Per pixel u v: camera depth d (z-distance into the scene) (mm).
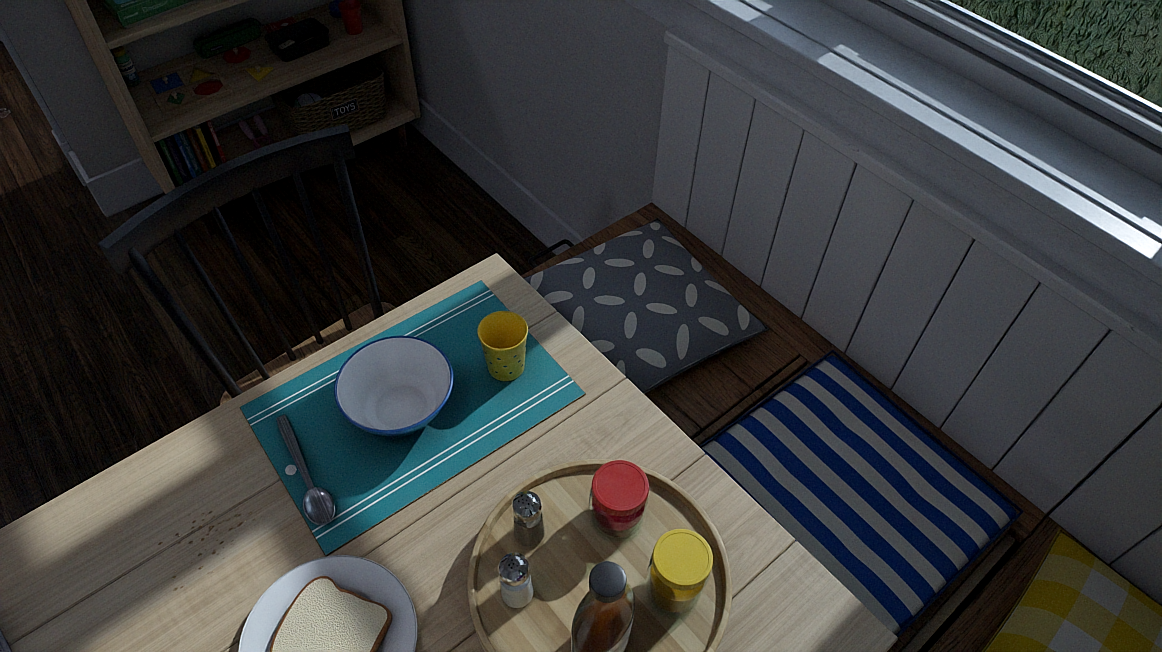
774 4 1295
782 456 1307
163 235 1193
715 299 1463
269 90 2137
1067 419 1167
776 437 1328
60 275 2231
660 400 1430
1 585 904
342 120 2405
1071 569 1141
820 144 1290
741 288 1608
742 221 1549
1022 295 1125
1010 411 1248
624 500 870
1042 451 1235
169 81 2138
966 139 1079
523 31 1884
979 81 1156
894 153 1197
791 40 1231
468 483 1007
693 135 1535
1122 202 997
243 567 929
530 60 1925
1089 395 1116
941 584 1175
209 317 2140
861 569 1181
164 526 959
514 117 2135
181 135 2172
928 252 1224
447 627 890
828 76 1189
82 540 944
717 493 1004
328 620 869
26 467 1834
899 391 1433
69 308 2152
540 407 1079
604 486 881
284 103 2292
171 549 940
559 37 1778
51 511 967
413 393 1079
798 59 1218
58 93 2089
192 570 924
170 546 945
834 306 1460
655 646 852
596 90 1769
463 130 2435
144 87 2139
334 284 1462
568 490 970
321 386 1094
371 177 2521
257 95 2123
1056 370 1141
